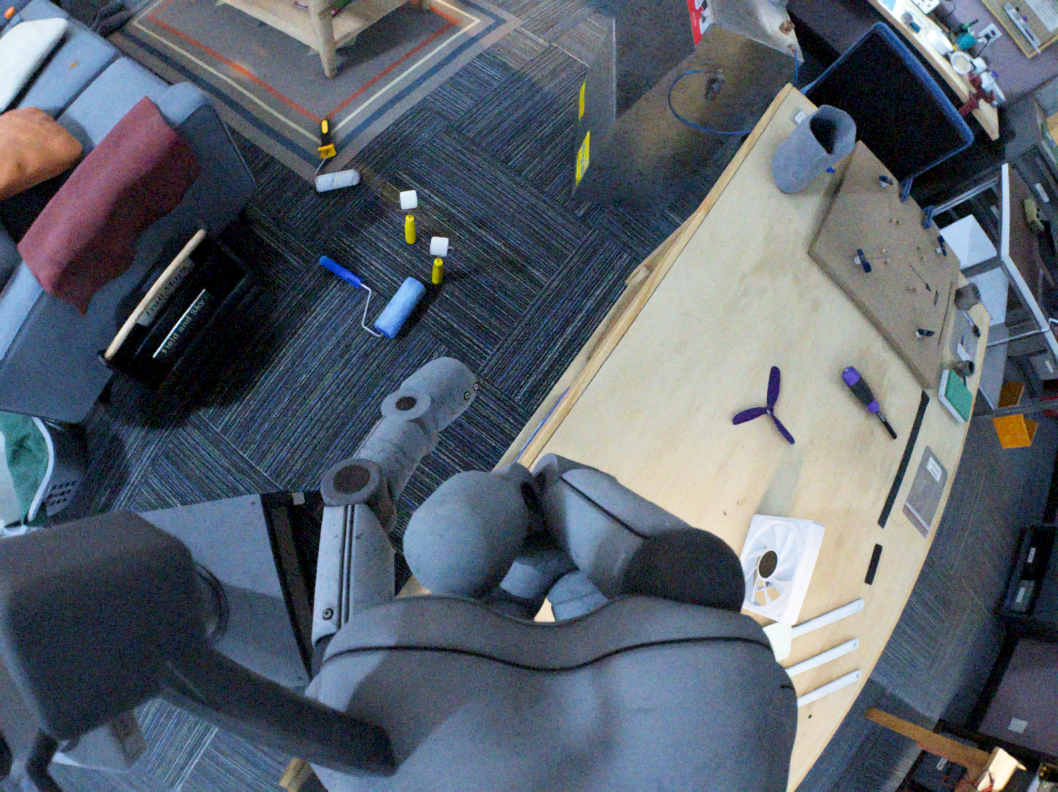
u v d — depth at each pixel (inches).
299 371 52.55
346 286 54.91
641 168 53.96
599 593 5.84
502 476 5.00
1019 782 32.78
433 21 62.46
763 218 27.17
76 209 26.84
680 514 23.47
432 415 7.52
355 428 53.07
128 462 46.42
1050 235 47.83
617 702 2.56
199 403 49.49
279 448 50.96
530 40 65.27
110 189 27.93
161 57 52.66
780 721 2.84
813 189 28.66
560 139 63.35
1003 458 77.21
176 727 42.36
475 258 58.51
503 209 60.13
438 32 62.29
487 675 2.65
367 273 55.62
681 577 3.09
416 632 2.77
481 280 58.28
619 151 51.15
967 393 28.69
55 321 29.43
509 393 57.12
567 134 63.70
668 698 2.46
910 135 41.61
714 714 2.42
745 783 2.37
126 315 39.04
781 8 33.93
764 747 2.52
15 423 38.19
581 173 57.78
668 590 3.09
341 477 6.16
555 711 2.66
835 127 26.22
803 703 23.21
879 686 63.00
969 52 52.80
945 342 29.95
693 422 24.26
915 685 64.89
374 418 53.65
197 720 43.34
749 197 27.19
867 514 26.04
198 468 48.50
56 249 26.20
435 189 58.71
